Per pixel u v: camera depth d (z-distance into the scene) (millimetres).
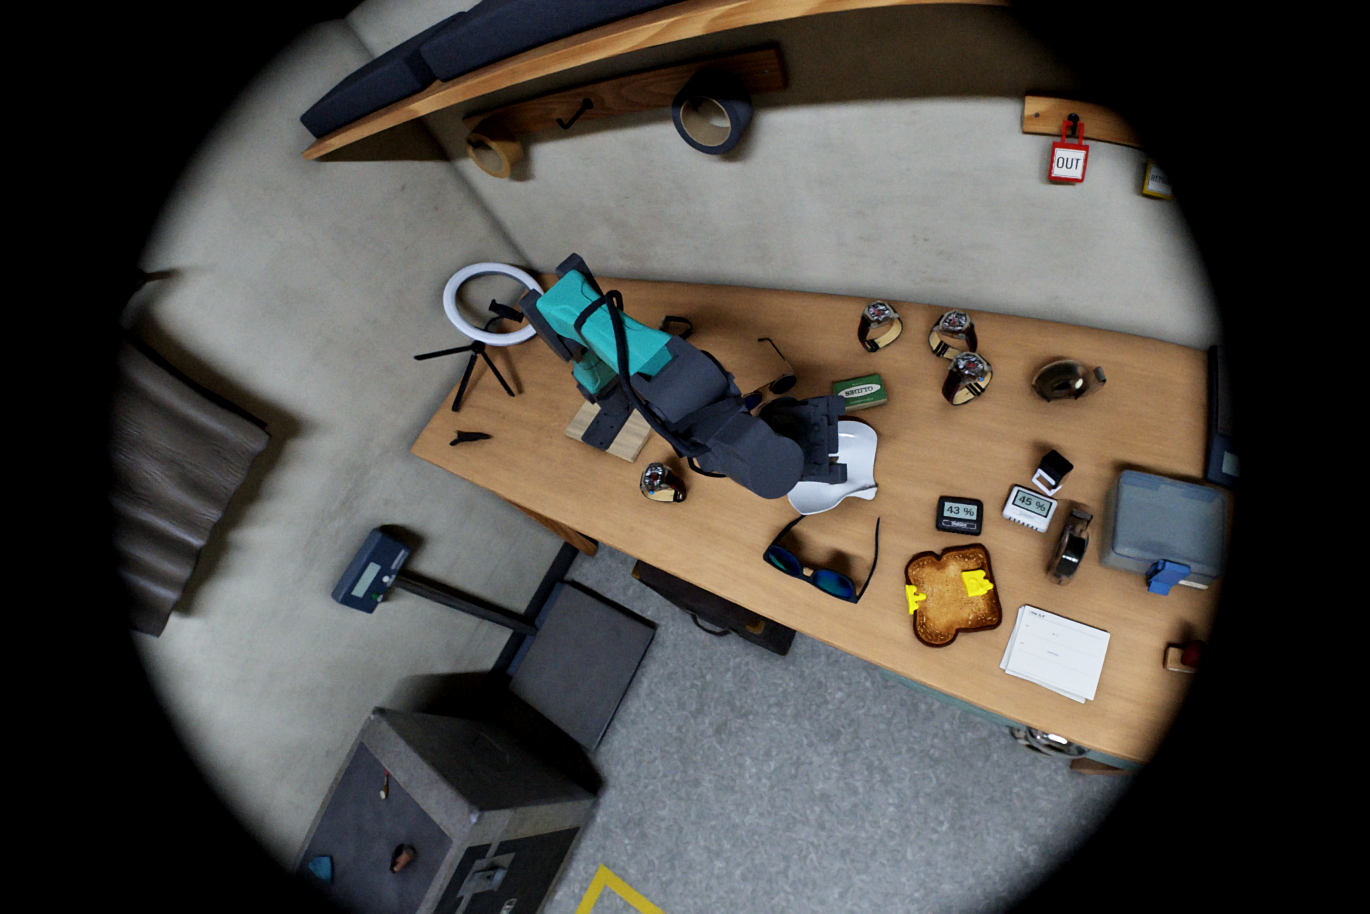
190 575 825
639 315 1162
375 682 1333
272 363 954
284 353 969
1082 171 522
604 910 1282
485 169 997
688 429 483
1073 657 540
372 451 1187
